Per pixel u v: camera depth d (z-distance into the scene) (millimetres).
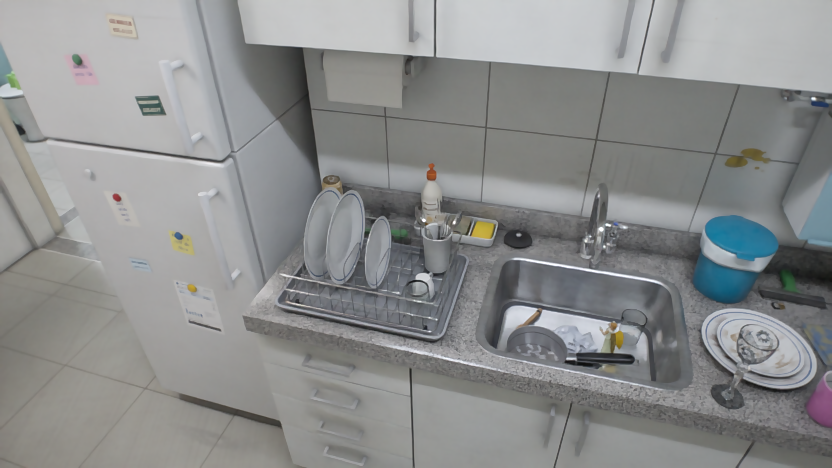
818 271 1425
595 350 1437
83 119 1362
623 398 1140
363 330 1310
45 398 2199
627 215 1519
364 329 1312
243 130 1375
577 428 1279
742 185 1372
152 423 2100
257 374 1834
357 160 1678
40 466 1945
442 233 1340
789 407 1104
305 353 1419
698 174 1390
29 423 2098
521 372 1197
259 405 1957
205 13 1160
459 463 1519
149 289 1724
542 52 1016
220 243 1412
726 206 1418
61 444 2022
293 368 1482
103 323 2560
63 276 2853
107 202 1529
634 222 1526
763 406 1108
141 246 1603
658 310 1463
